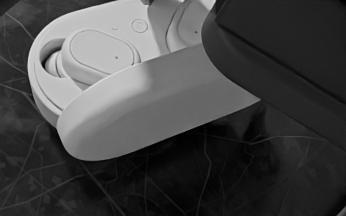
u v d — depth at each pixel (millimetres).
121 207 156
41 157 158
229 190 165
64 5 183
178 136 170
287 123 180
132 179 160
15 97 165
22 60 171
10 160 156
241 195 165
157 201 159
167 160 165
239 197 165
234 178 167
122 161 162
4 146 157
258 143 174
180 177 164
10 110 163
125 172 161
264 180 169
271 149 174
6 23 176
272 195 167
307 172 173
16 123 161
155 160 165
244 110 179
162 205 159
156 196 160
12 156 156
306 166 174
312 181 172
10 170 154
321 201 170
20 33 175
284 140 177
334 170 175
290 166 173
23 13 179
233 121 176
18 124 161
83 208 154
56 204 153
